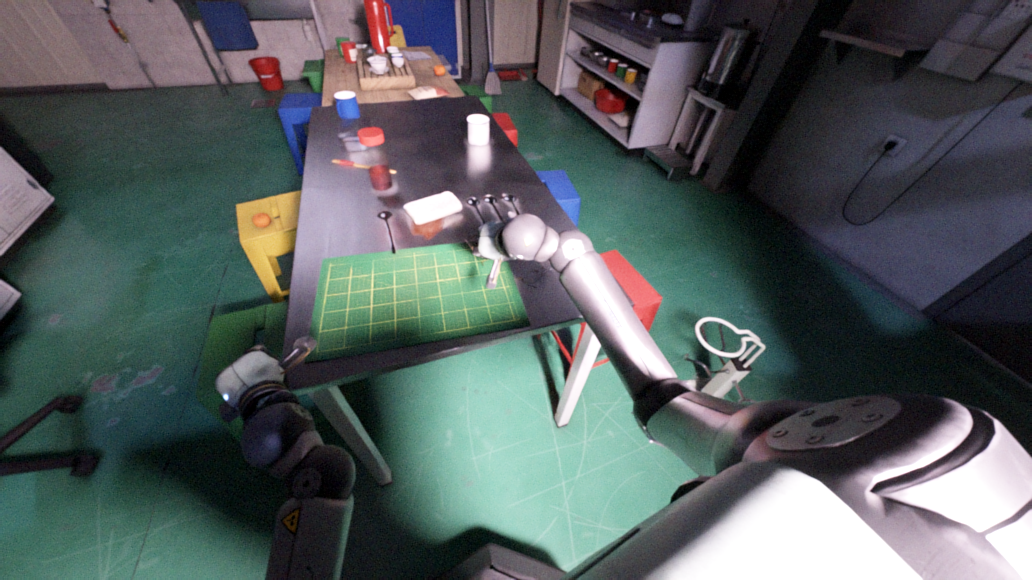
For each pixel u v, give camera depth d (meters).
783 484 0.111
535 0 4.158
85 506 1.116
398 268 0.854
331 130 1.374
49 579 0.994
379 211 1.017
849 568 0.094
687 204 2.497
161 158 2.626
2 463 1.097
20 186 1.945
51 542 1.051
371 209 1.022
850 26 1.901
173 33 3.376
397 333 0.722
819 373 1.574
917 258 1.837
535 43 4.482
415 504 1.159
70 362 1.456
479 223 0.998
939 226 1.738
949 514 0.135
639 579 0.095
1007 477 0.136
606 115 3.305
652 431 0.466
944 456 0.146
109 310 1.646
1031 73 1.350
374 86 1.830
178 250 1.947
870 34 1.819
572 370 1.090
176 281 1.789
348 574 1.030
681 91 2.680
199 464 1.213
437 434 1.318
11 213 1.866
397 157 1.246
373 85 1.825
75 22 3.136
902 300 1.918
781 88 2.225
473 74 4.054
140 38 3.330
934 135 1.693
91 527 1.080
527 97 3.865
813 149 2.184
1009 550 0.129
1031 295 1.521
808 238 2.276
